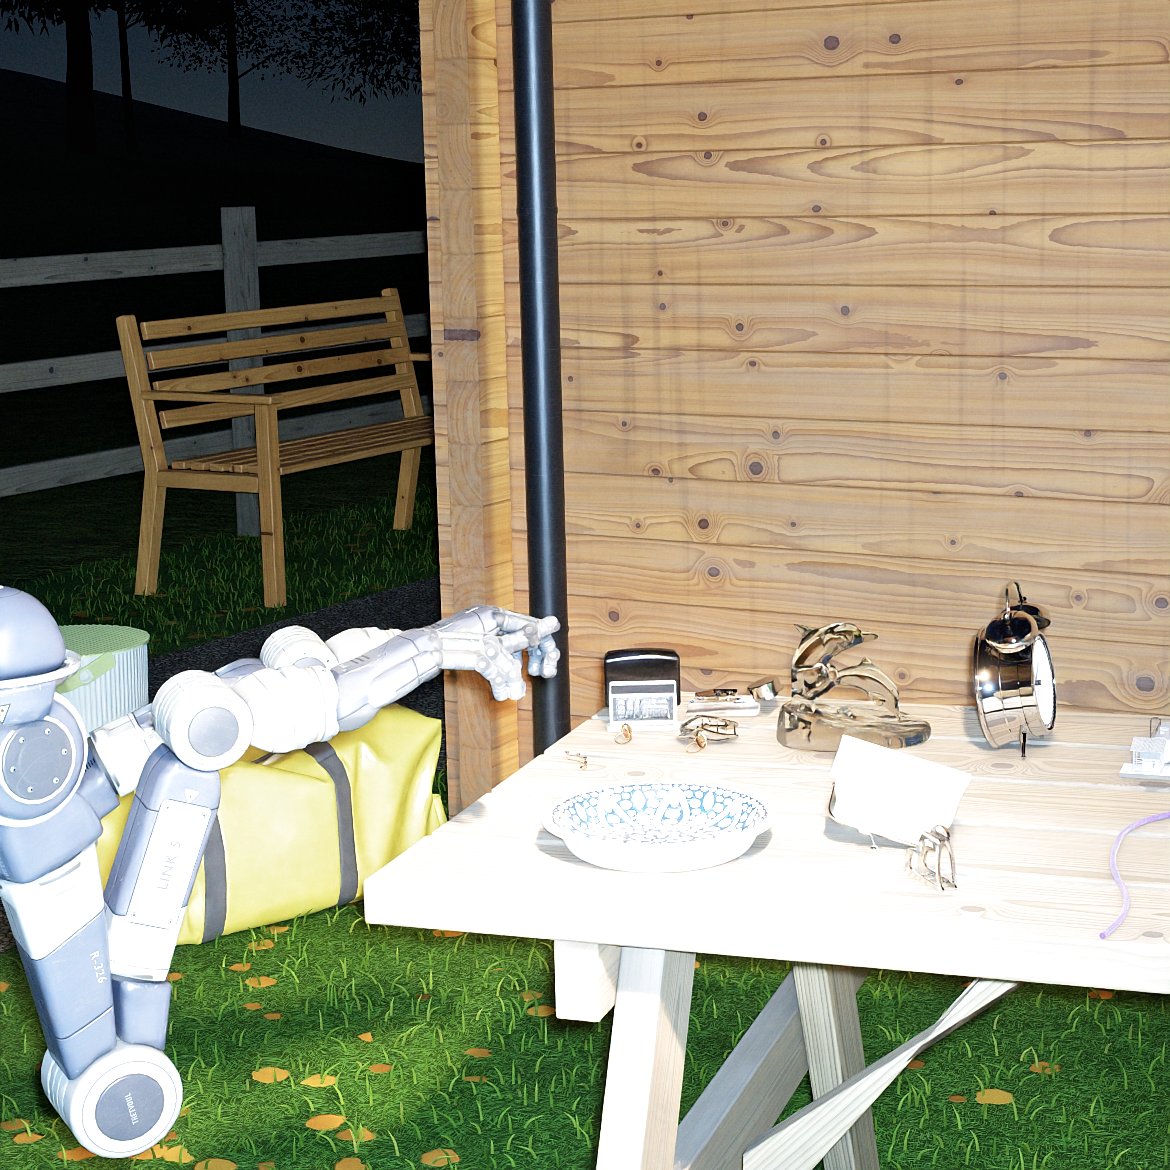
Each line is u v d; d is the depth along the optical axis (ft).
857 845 6.495
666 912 6.013
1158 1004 11.932
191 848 5.867
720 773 7.287
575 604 13.639
